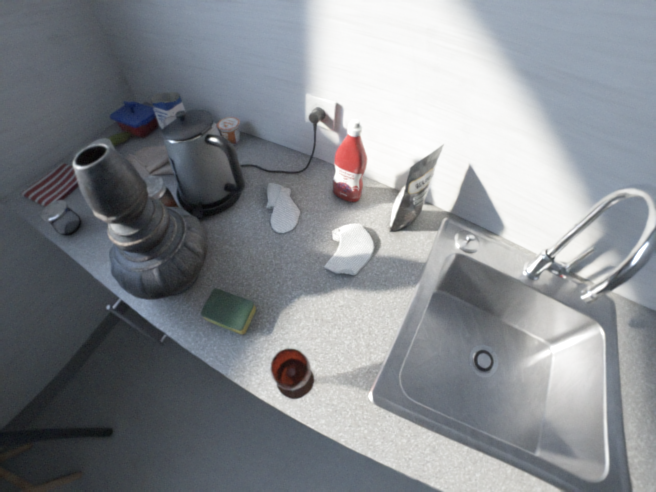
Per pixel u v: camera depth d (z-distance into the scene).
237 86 0.785
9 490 1.034
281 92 0.738
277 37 0.613
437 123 0.609
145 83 0.951
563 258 0.687
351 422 0.502
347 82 0.634
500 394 0.686
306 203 0.769
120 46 0.857
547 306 0.677
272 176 0.817
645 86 0.377
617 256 0.596
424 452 0.474
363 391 0.533
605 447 0.474
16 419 1.095
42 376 1.134
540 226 0.660
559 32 0.379
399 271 0.675
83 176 0.347
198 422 1.240
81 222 0.707
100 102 0.933
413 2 0.443
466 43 0.455
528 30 0.396
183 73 0.832
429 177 0.625
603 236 0.581
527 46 0.412
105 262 0.646
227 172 0.701
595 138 0.456
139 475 1.089
